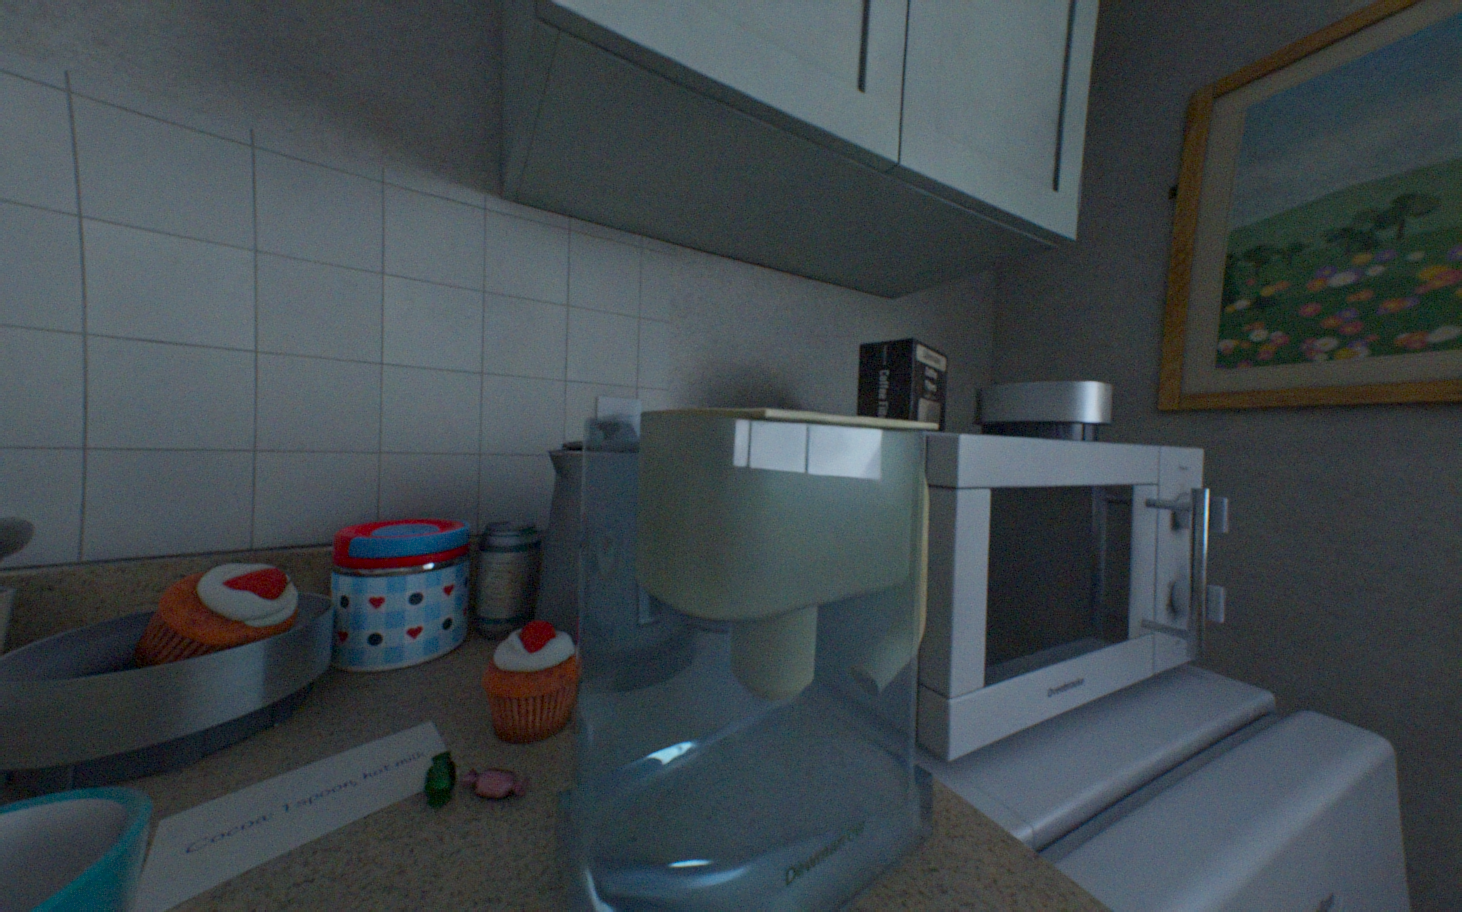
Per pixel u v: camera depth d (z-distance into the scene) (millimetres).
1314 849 388
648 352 745
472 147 626
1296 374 770
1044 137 678
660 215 666
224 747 348
